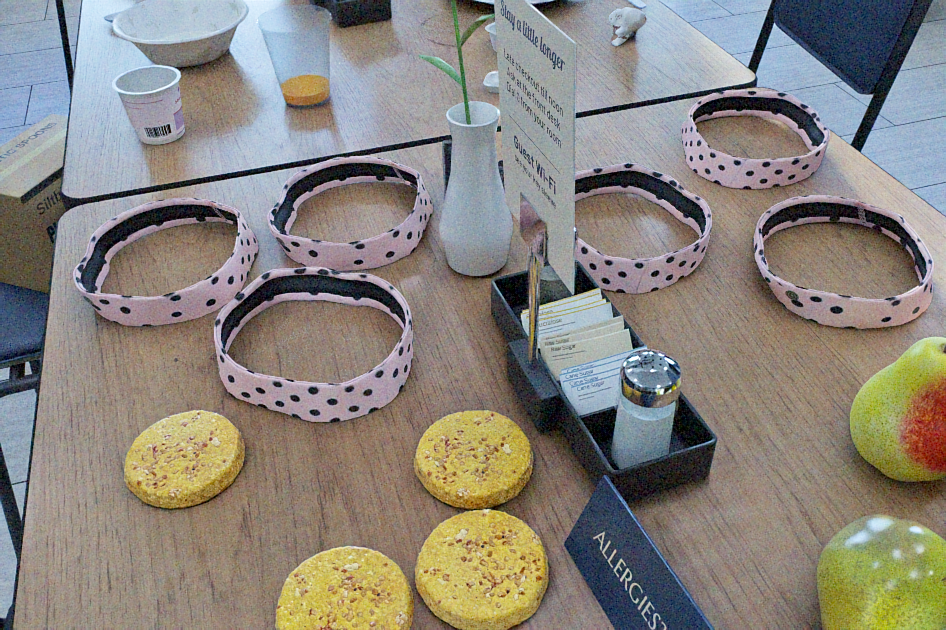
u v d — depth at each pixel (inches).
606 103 37.15
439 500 21.27
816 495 21.04
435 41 42.79
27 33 122.93
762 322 25.96
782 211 29.04
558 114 16.64
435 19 44.83
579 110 36.74
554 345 23.22
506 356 25.16
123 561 20.20
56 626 18.98
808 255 28.44
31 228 43.73
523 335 23.87
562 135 16.75
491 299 26.04
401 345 24.03
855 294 26.83
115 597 19.48
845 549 17.28
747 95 35.25
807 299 25.46
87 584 19.76
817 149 31.51
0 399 66.55
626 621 18.18
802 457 21.95
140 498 21.42
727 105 35.58
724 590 19.14
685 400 21.77
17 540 49.49
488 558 19.33
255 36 43.96
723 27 117.07
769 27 59.83
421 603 19.13
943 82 102.52
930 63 106.55
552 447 22.46
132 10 42.43
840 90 101.80
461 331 26.07
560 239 18.52
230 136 35.92
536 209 19.47
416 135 35.50
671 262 26.99
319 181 32.04
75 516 21.24
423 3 46.75
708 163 31.98
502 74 19.09
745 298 26.85
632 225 30.07
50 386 24.79
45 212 44.30
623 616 18.27
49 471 22.37
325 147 34.97
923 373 19.37
